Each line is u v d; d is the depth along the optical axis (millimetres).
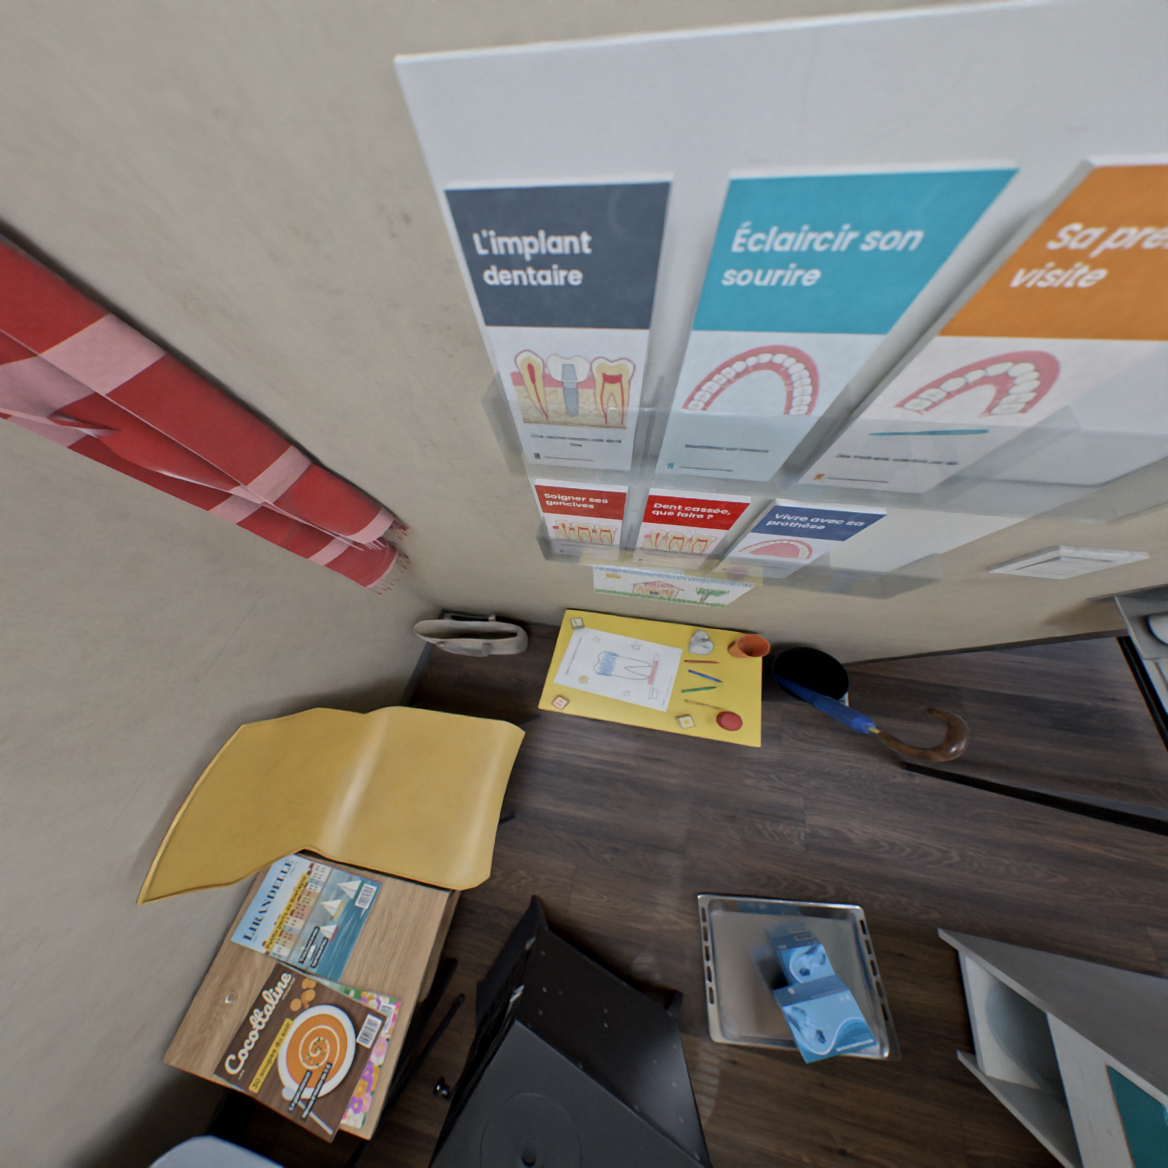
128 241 237
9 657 450
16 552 438
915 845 1121
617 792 1243
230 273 247
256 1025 736
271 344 301
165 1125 790
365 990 754
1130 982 913
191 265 246
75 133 187
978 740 1241
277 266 237
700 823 1185
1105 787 1156
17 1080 539
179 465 354
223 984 776
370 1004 742
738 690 922
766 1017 973
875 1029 949
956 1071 908
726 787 1227
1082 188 132
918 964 1000
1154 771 1166
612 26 132
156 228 226
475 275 195
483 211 167
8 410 263
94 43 156
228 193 202
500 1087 676
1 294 236
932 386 214
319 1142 925
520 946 1009
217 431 356
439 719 969
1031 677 1323
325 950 787
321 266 233
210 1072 716
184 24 148
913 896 1066
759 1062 937
